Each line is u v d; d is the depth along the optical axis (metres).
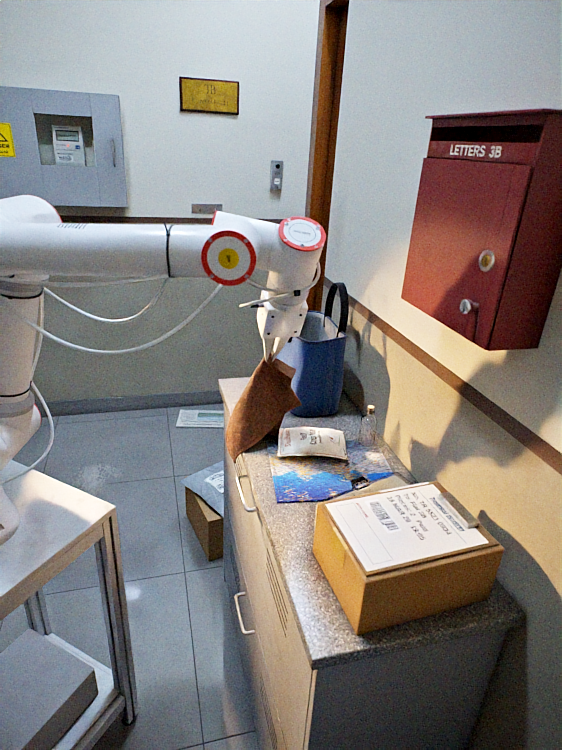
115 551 1.121
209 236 0.716
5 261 0.728
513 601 0.810
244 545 1.315
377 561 0.720
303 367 1.251
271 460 1.127
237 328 2.892
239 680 1.506
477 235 0.707
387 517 0.806
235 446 1.169
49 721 1.153
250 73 2.355
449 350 0.945
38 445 2.568
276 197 2.629
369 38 1.180
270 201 2.630
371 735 0.851
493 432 0.837
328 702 0.776
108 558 1.103
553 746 0.755
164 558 1.924
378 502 0.839
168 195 2.493
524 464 0.772
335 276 1.486
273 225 0.820
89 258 0.722
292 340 1.274
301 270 0.831
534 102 0.708
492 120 0.672
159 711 1.415
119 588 1.171
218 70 2.318
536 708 0.784
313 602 0.788
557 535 0.718
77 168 2.226
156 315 2.739
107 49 2.181
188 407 3.004
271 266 0.831
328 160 2.527
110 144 2.218
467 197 0.723
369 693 0.794
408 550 0.743
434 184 0.802
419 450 1.076
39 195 2.235
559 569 0.718
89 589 1.778
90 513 1.058
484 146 0.691
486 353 0.842
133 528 2.061
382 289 1.196
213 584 1.823
